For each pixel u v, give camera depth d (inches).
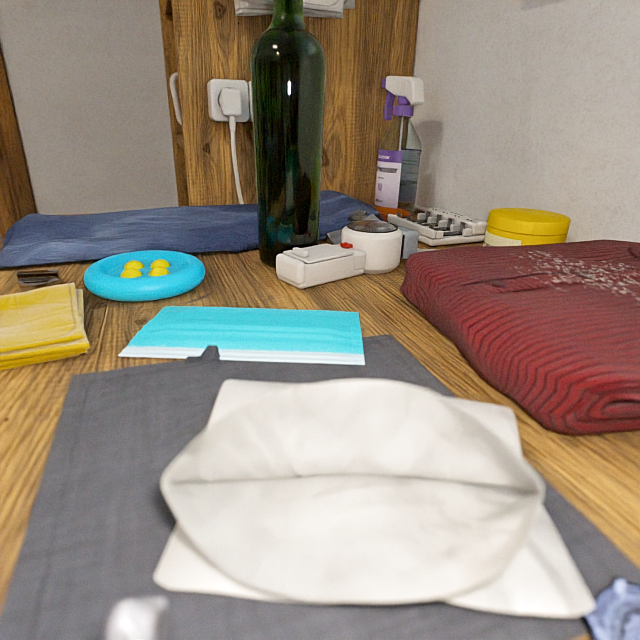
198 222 25.29
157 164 59.26
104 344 13.60
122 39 53.04
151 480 8.59
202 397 11.10
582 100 21.54
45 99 52.96
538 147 24.30
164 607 4.45
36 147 54.48
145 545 7.31
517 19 24.75
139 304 16.47
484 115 28.00
